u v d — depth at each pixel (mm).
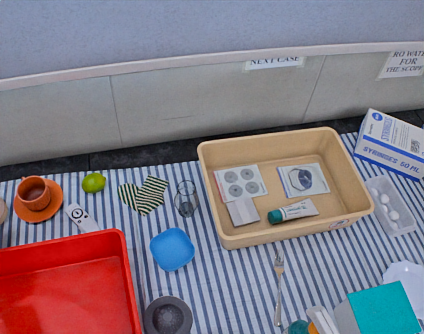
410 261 941
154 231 956
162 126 1088
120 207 991
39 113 933
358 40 905
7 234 917
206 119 1109
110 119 1015
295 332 728
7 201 976
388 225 965
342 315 801
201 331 811
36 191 980
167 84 963
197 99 1033
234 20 782
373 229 996
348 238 975
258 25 806
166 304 836
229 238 837
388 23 878
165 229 961
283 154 1104
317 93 1128
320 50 898
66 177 1038
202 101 1044
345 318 788
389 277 900
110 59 788
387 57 1064
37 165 1057
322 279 902
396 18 870
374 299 763
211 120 1118
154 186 1035
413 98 1265
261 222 987
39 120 952
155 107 1020
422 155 1061
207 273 896
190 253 912
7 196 986
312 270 915
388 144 1078
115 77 904
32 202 904
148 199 996
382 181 1099
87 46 747
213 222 982
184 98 1019
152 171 1070
